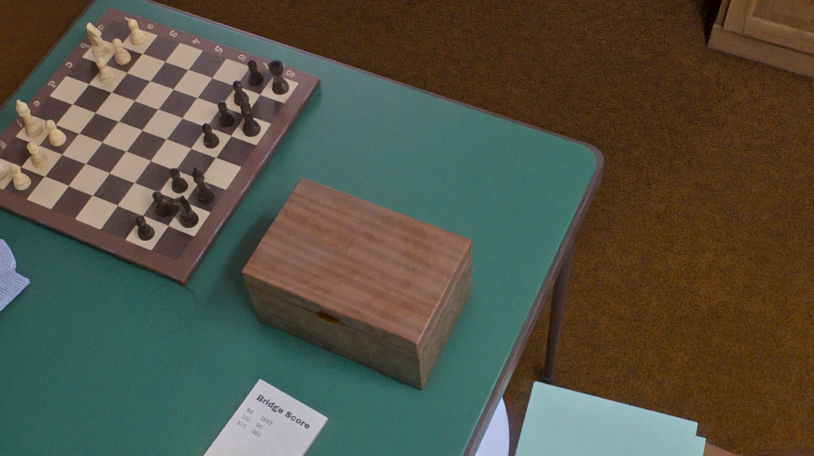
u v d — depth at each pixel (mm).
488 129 1463
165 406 1262
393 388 1254
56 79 1552
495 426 1488
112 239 1385
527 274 1329
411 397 1246
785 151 2274
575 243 2180
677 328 2056
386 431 1225
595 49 2475
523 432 1453
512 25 2536
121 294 1354
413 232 1227
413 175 1428
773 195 2213
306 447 1214
